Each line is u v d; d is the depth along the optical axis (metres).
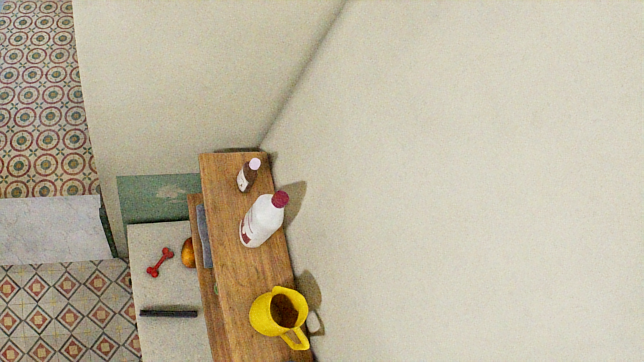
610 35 0.317
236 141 1.218
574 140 0.367
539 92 0.404
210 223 1.020
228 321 0.917
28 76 2.409
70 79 2.560
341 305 0.834
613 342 0.314
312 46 0.884
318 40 0.868
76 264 2.049
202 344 1.514
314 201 0.937
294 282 1.043
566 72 0.370
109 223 1.622
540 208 0.409
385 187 0.684
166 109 0.962
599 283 0.337
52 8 2.748
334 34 0.822
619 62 0.312
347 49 0.778
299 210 1.017
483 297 0.485
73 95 2.518
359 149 0.755
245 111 1.071
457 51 0.516
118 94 0.849
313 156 0.933
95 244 2.157
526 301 0.422
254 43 0.825
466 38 0.499
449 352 0.538
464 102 0.512
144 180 1.300
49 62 2.536
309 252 0.972
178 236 1.694
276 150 1.150
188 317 1.497
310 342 0.988
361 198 0.754
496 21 0.450
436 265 0.570
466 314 0.512
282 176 1.114
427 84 0.577
